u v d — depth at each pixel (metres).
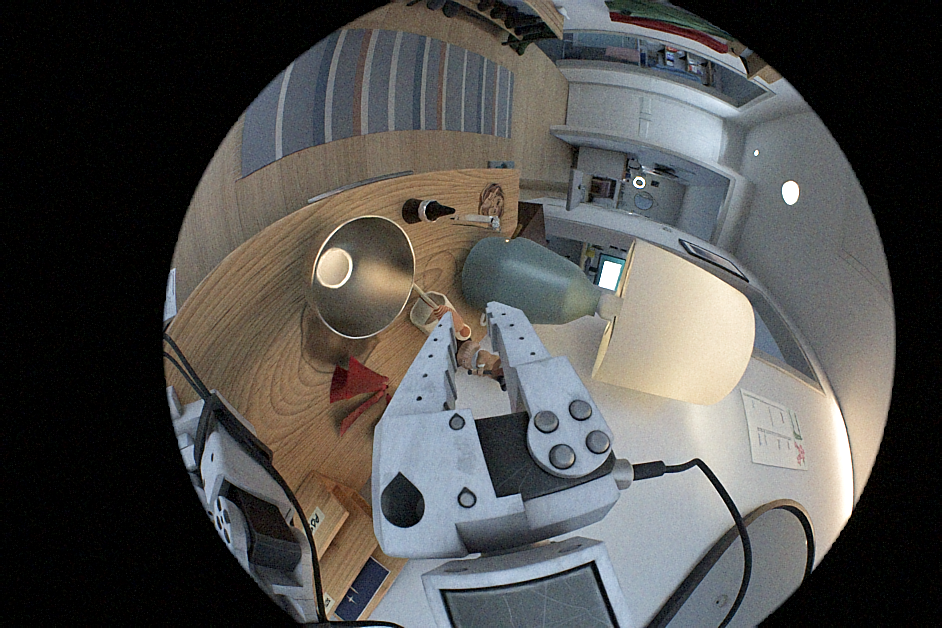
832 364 0.362
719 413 0.333
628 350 0.213
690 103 1.093
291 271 0.096
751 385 0.384
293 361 0.114
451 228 0.255
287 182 0.293
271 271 0.078
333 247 0.124
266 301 0.080
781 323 0.692
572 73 1.277
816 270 0.510
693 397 0.225
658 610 0.094
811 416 0.271
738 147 1.154
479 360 0.309
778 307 0.849
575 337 0.477
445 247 0.260
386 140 0.569
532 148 1.668
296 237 0.090
